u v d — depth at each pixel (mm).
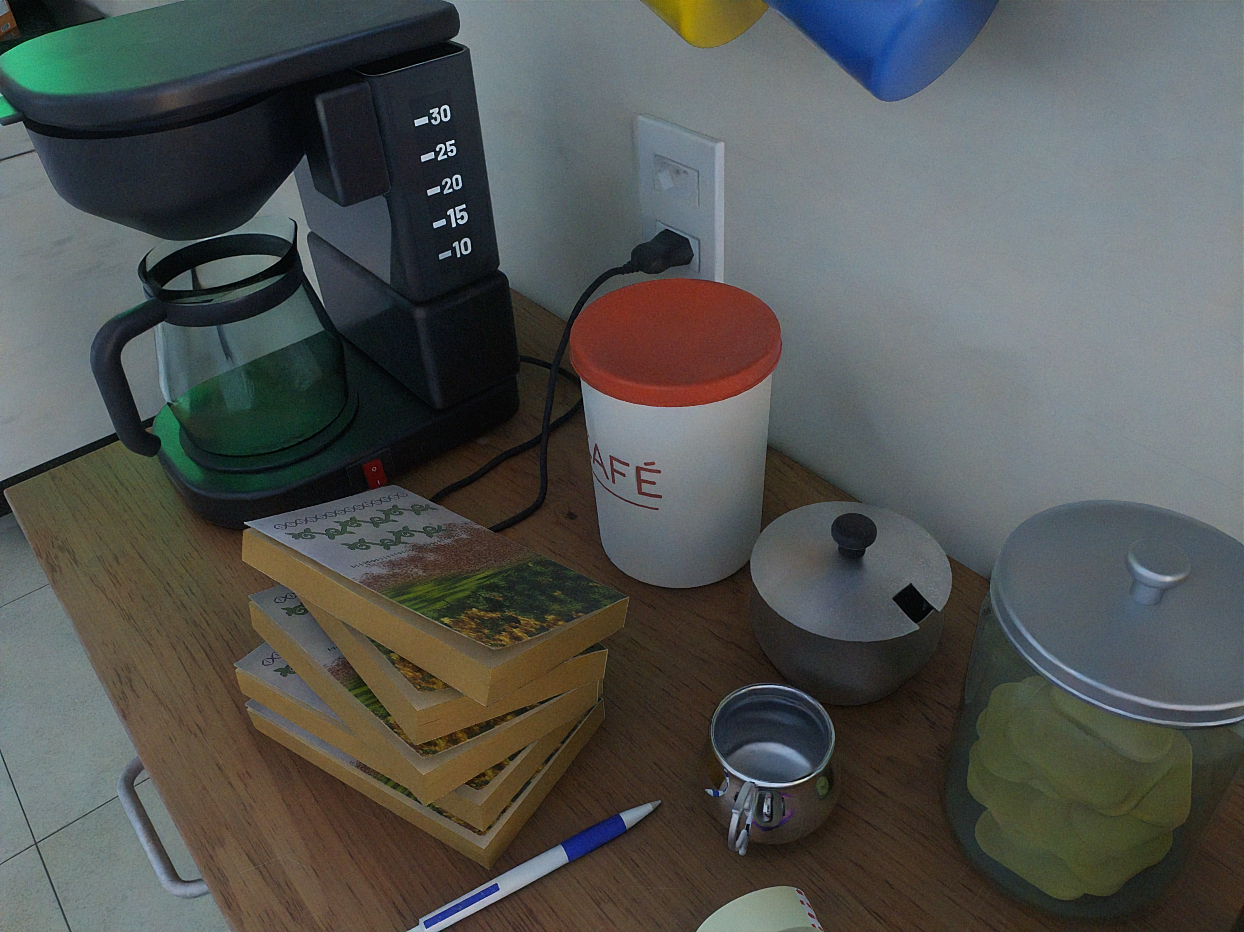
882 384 651
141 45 578
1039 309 534
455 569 506
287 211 1426
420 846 511
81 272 1898
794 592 531
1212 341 467
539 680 484
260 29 588
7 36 1646
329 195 618
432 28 595
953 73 512
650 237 763
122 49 574
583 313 601
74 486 761
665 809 520
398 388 768
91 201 566
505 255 975
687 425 555
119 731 1632
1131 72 442
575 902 483
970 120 517
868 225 602
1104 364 517
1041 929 459
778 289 689
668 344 571
